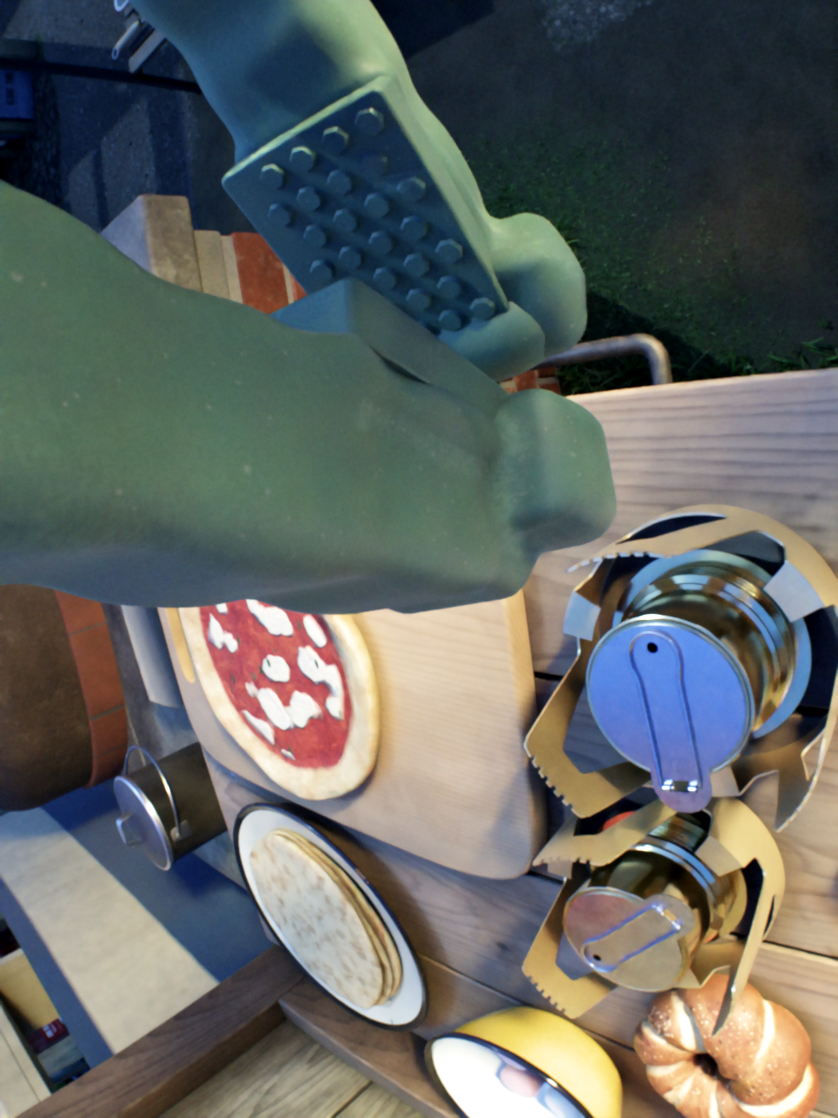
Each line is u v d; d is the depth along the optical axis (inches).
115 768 41.12
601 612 11.03
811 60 29.23
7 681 31.78
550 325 2.97
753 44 30.97
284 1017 22.76
